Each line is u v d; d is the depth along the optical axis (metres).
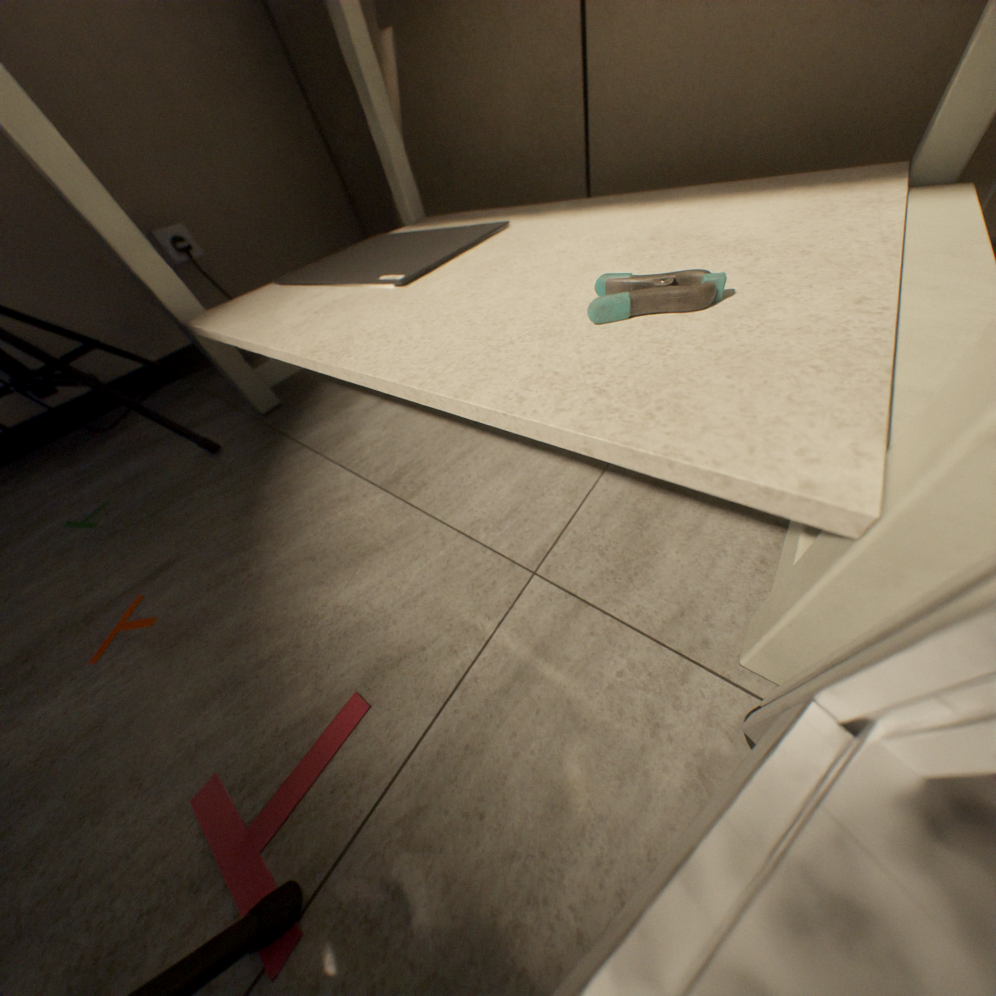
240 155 1.063
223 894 0.261
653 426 0.201
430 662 0.348
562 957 0.212
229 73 0.993
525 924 0.224
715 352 0.240
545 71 0.752
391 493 0.533
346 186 1.301
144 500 0.653
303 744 0.320
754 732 0.237
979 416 0.105
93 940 0.257
